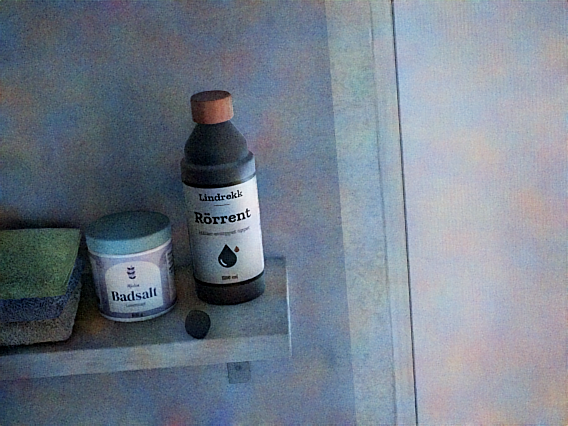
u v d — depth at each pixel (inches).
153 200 57.34
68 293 53.48
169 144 56.55
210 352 51.41
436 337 65.93
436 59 61.45
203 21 54.89
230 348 51.37
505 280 65.01
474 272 64.85
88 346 51.57
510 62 61.53
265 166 56.92
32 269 52.34
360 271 64.39
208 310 53.71
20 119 56.11
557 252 64.57
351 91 61.52
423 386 66.78
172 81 55.68
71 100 55.88
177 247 58.04
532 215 63.95
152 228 52.86
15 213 57.45
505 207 63.80
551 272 64.90
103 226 53.52
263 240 57.99
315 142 56.60
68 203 57.33
